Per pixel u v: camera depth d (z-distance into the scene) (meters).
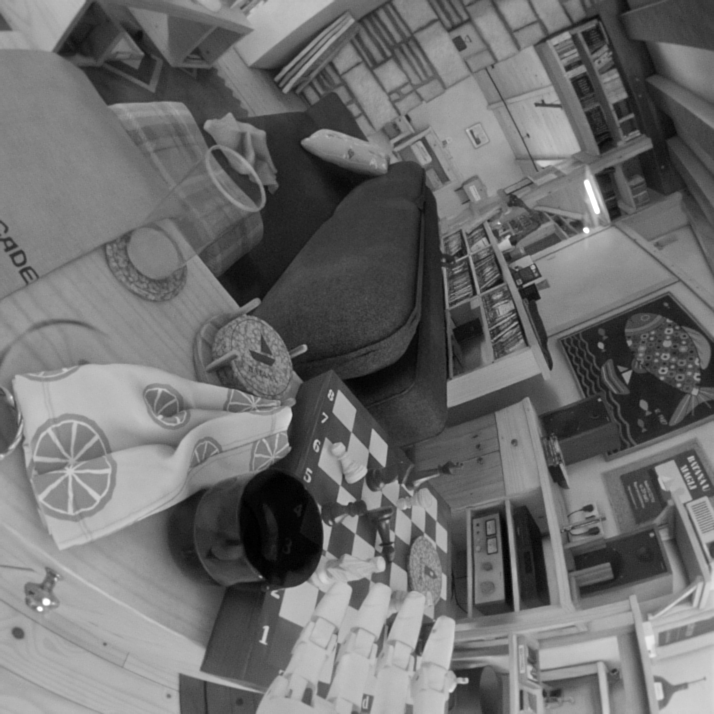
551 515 1.410
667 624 1.138
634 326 2.433
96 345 0.273
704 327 2.015
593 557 1.311
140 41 1.458
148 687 0.655
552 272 3.601
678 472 1.560
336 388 0.465
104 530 0.201
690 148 2.575
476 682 1.295
